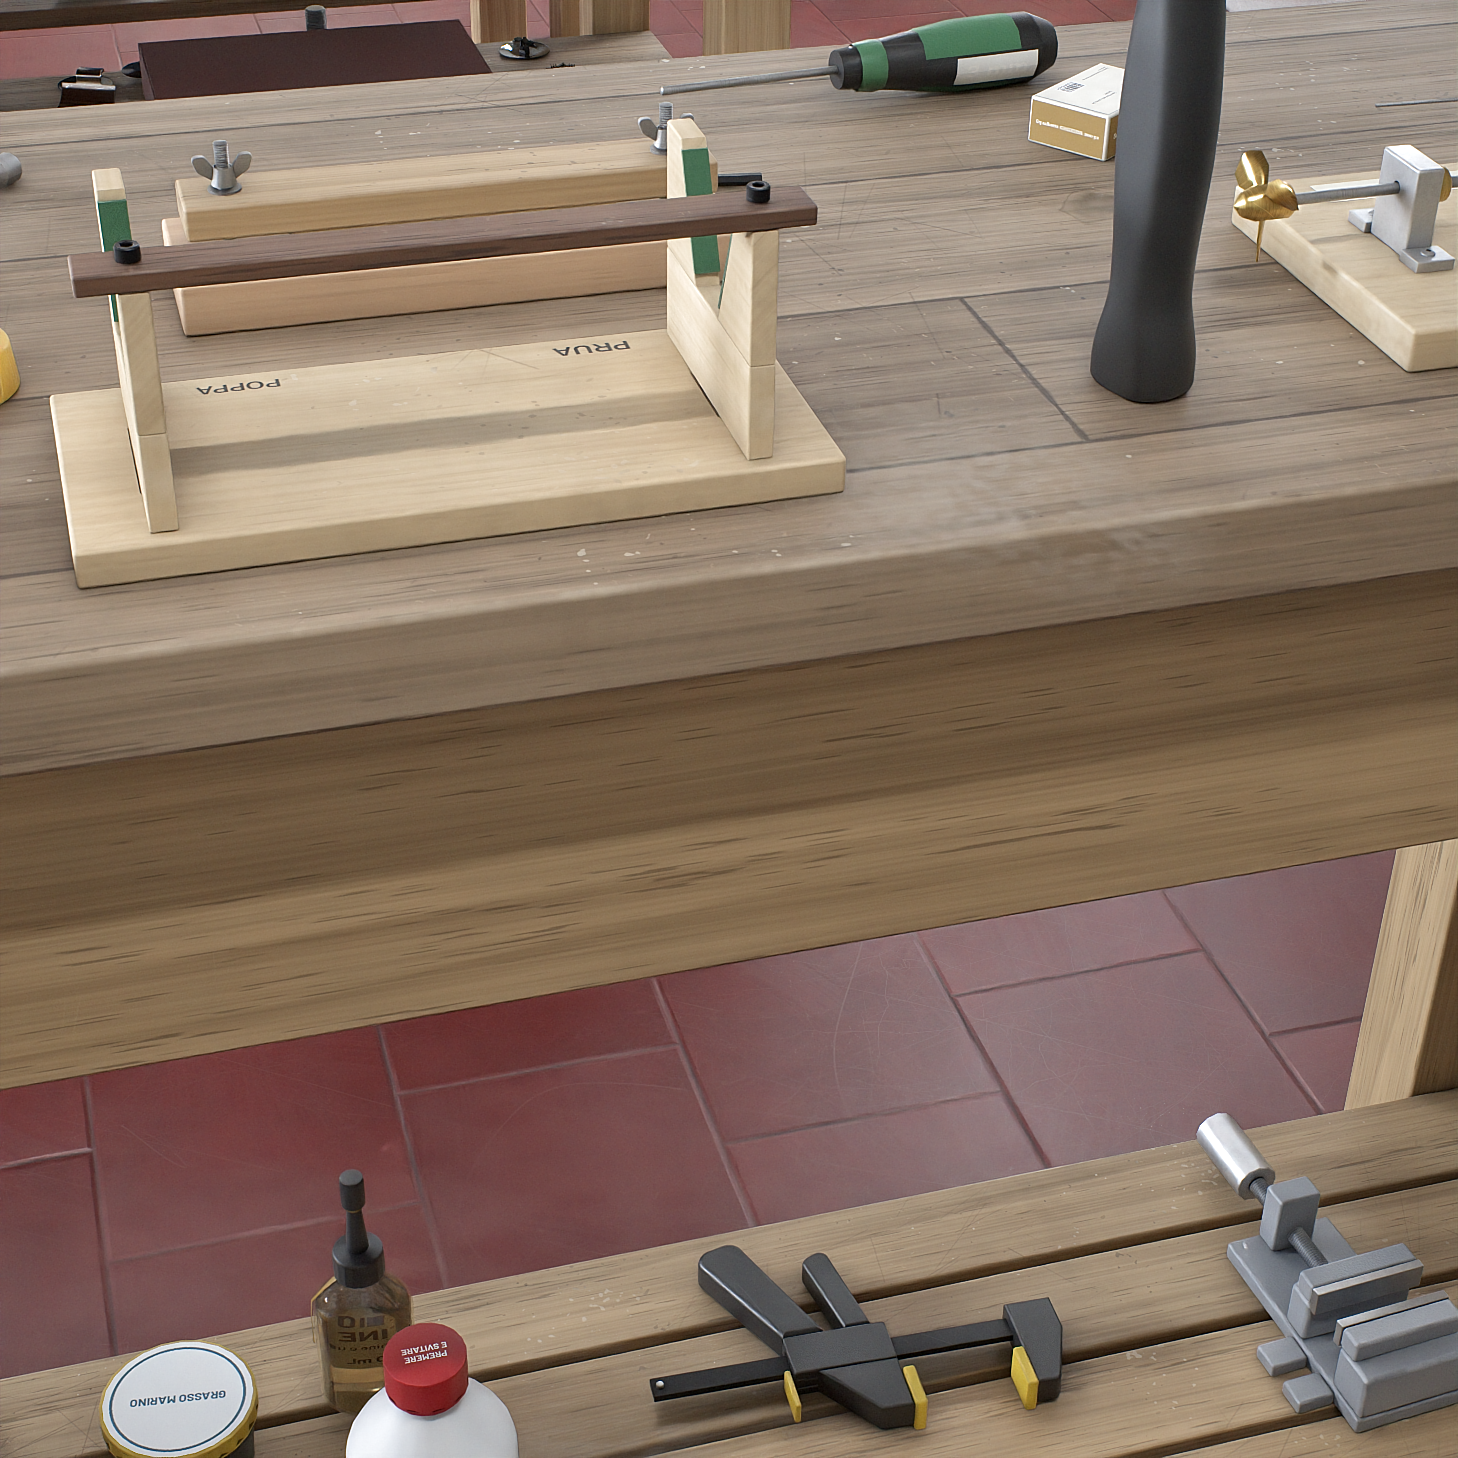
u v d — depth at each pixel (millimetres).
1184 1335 1262
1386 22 1097
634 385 760
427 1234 1580
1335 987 1796
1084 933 1844
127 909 729
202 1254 1563
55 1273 1549
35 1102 1677
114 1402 1151
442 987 778
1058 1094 1697
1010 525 714
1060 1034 1749
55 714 655
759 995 1780
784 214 680
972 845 808
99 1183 1614
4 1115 1666
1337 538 744
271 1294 1536
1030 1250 1301
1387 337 809
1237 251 882
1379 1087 1441
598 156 848
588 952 787
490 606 675
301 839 732
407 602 674
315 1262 1559
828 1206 1605
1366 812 850
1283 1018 1767
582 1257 1565
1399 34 1083
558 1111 1676
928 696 769
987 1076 1711
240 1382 1161
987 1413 1210
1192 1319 1263
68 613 667
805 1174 1629
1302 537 740
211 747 674
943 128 981
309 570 688
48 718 655
